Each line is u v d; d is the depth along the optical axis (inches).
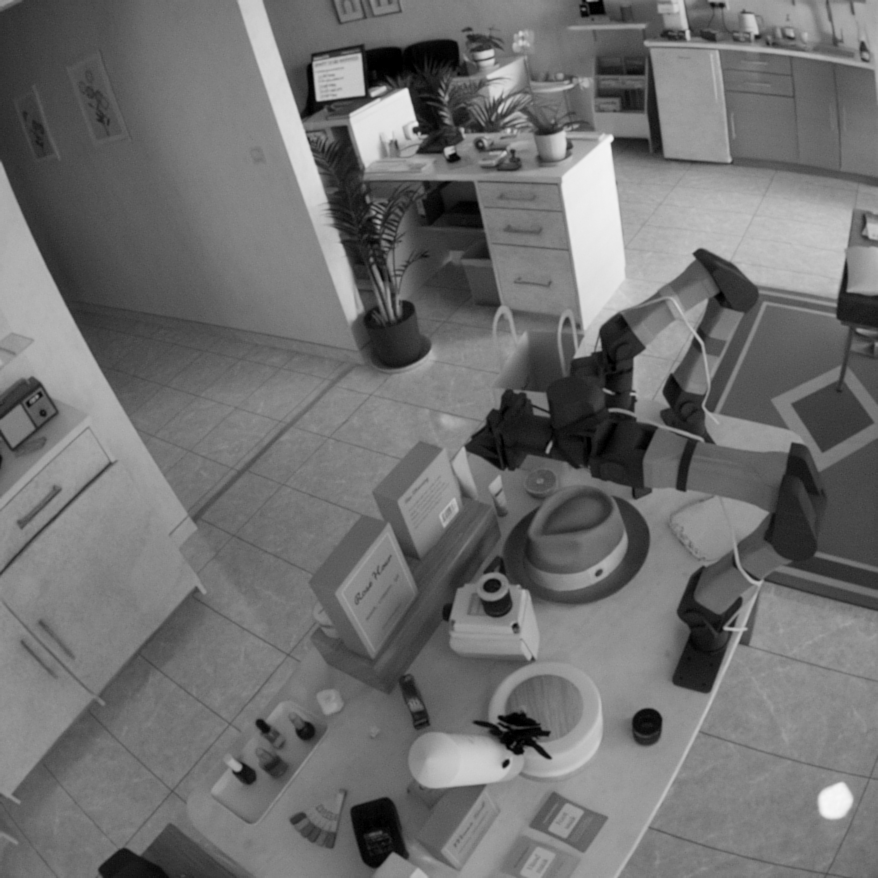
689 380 53.69
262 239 127.90
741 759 62.89
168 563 91.49
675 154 177.37
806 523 30.87
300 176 112.36
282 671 85.68
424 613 48.27
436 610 49.53
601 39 183.96
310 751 44.31
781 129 154.37
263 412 131.48
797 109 147.82
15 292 77.29
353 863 37.42
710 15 159.60
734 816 58.16
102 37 113.07
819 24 141.12
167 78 111.93
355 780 42.12
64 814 71.94
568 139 117.42
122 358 166.23
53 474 75.39
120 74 118.00
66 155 149.29
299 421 126.41
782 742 62.72
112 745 80.58
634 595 48.32
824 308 115.79
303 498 110.22
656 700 41.70
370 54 224.79
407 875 32.12
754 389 104.45
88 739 81.77
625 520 53.55
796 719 64.16
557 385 36.42
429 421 117.60
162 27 103.44
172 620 96.23
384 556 44.09
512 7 191.40
